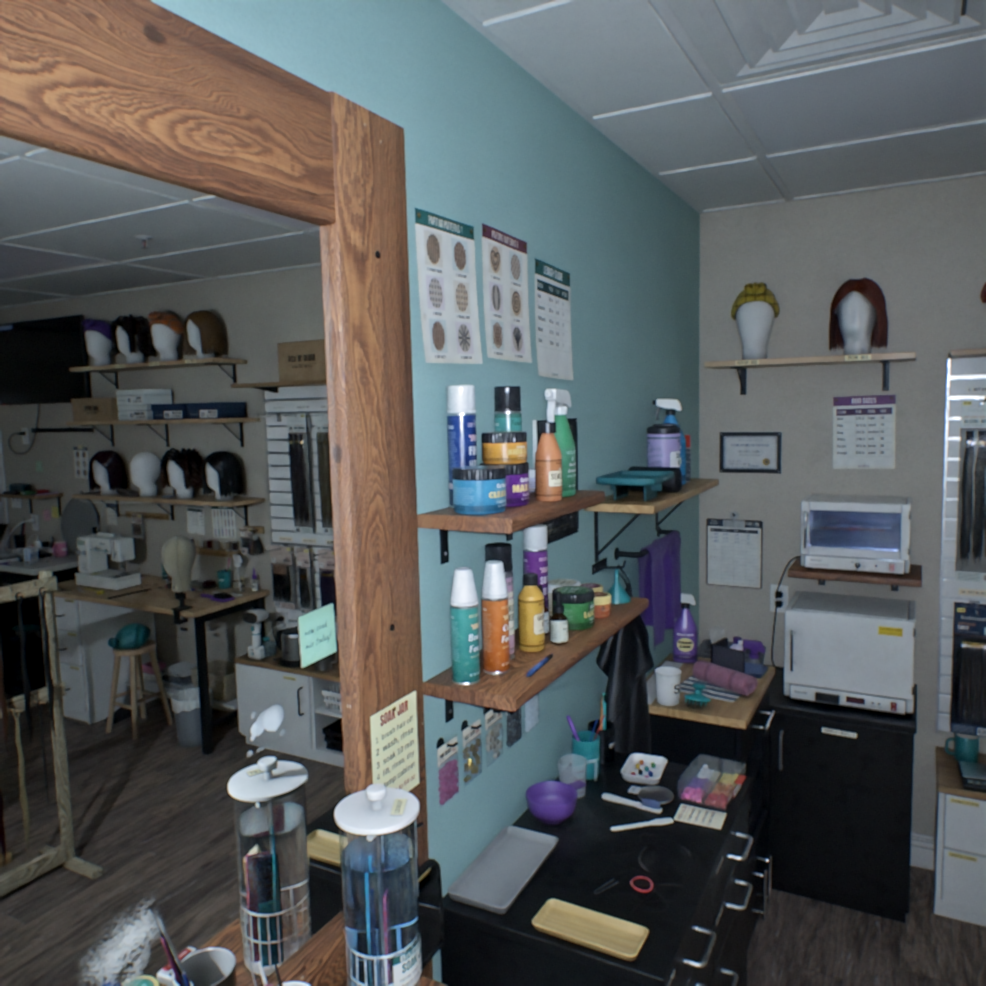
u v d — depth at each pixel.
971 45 1.724
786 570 3.215
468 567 1.477
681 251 3.010
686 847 1.697
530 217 1.851
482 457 1.551
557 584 1.928
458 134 1.557
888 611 2.782
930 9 1.585
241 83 1.003
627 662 2.246
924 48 1.742
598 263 2.246
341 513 1.222
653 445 2.500
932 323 2.885
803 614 2.815
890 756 2.673
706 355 3.281
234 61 0.992
